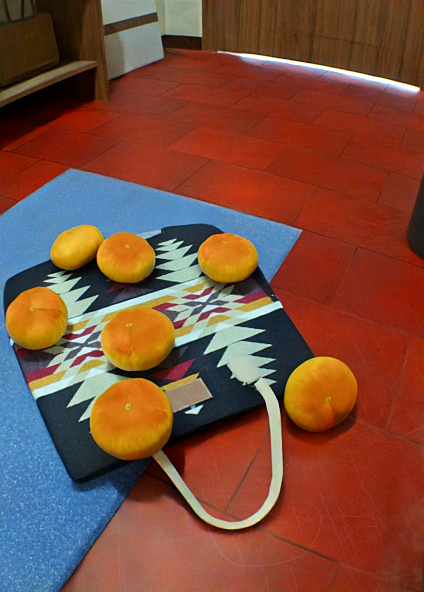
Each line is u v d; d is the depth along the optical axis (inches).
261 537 18.69
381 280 32.10
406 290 31.26
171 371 24.48
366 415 23.56
